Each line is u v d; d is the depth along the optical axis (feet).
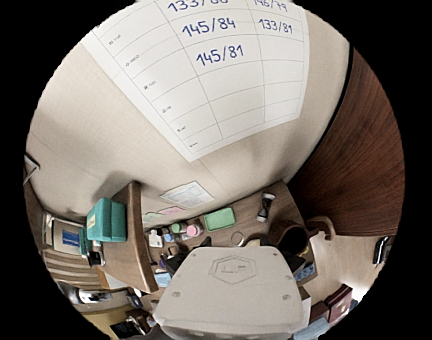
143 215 1.012
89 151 0.240
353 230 0.382
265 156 0.740
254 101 0.333
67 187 0.253
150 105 0.243
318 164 0.915
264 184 1.404
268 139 0.574
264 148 0.645
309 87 0.272
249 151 0.627
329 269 1.460
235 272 0.205
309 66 0.170
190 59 0.166
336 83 0.192
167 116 0.299
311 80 0.234
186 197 0.916
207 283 0.167
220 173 0.751
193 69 0.195
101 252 0.388
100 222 0.263
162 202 0.875
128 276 0.276
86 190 0.377
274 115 0.413
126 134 0.288
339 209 0.652
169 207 1.032
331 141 0.593
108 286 1.426
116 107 0.194
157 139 0.366
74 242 0.309
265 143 0.601
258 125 0.451
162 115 0.289
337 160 0.590
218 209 1.669
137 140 0.330
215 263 0.250
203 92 0.267
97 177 0.361
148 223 1.411
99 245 0.440
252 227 1.400
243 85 0.269
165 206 0.977
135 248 0.326
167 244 1.694
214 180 0.815
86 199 0.434
